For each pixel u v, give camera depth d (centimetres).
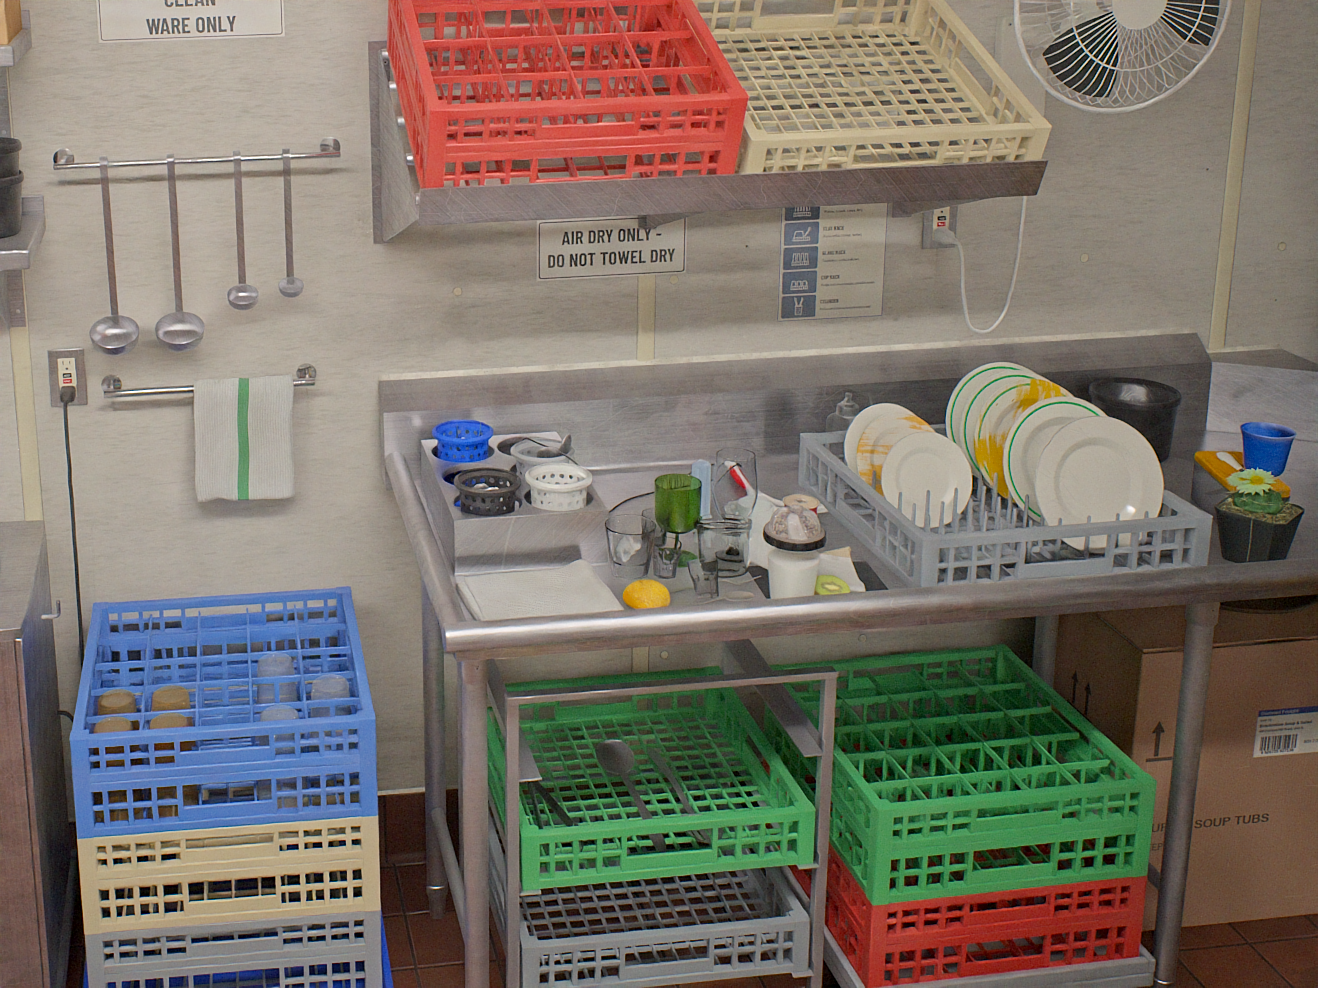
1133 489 265.6
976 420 288.4
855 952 279.8
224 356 301.7
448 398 303.9
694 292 309.6
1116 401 302.7
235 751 257.5
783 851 263.1
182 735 255.6
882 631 331.9
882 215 309.7
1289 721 294.9
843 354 315.2
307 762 258.8
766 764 311.1
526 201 248.4
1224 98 312.7
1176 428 320.9
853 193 254.9
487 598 251.5
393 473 293.9
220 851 261.4
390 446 302.7
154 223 294.3
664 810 314.2
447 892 310.6
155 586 311.0
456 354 307.0
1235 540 260.1
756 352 314.0
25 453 301.5
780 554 247.2
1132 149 313.0
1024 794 263.8
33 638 266.2
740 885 319.2
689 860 261.6
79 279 295.1
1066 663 314.1
